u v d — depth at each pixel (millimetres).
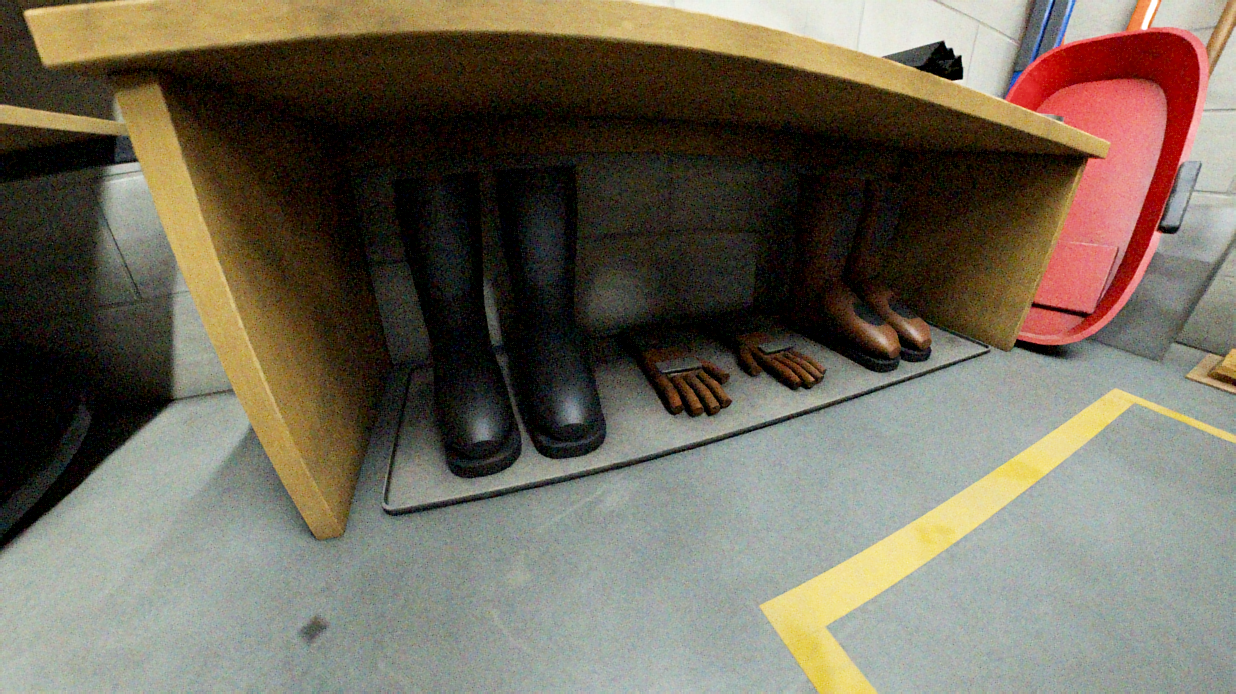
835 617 278
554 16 219
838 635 265
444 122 547
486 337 543
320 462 345
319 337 391
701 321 799
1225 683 182
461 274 491
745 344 698
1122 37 626
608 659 263
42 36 133
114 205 443
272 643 255
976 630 251
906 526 351
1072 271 713
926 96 336
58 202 412
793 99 407
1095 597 255
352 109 378
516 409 569
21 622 234
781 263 914
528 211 482
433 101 397
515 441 468
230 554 325
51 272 440
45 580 271
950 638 249
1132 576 264
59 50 139
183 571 301
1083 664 213
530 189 469
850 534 352
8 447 346
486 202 649
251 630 262
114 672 216
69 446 373
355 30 188
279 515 376
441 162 596
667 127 662
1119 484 363
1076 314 702
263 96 271
